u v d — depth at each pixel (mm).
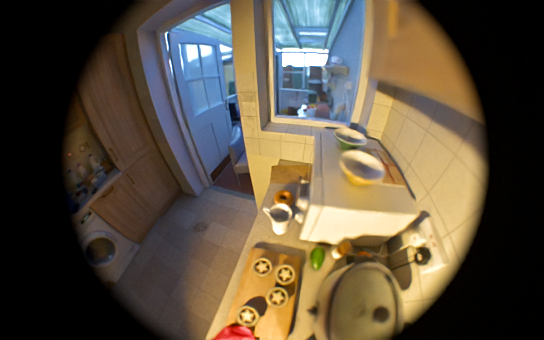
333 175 395
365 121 645
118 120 747
